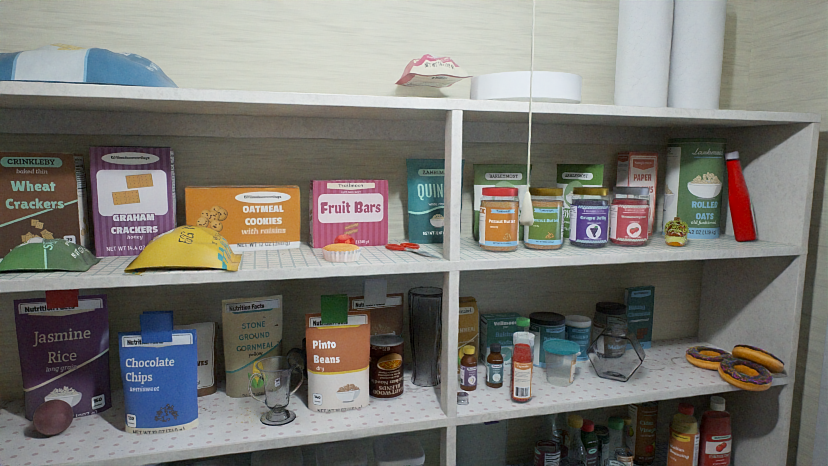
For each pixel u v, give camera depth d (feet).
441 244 4.012
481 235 3.726
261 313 3.801
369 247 3.846
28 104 3.152
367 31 4.016
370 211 3.872
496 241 3.652
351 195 3.814
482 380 4.069
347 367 3.524
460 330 4.118
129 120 3.618
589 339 4.471
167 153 3.433
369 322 3.596
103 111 3.572
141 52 3.646
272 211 3.678
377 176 4.168
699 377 4.163
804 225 4.063
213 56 3.764
